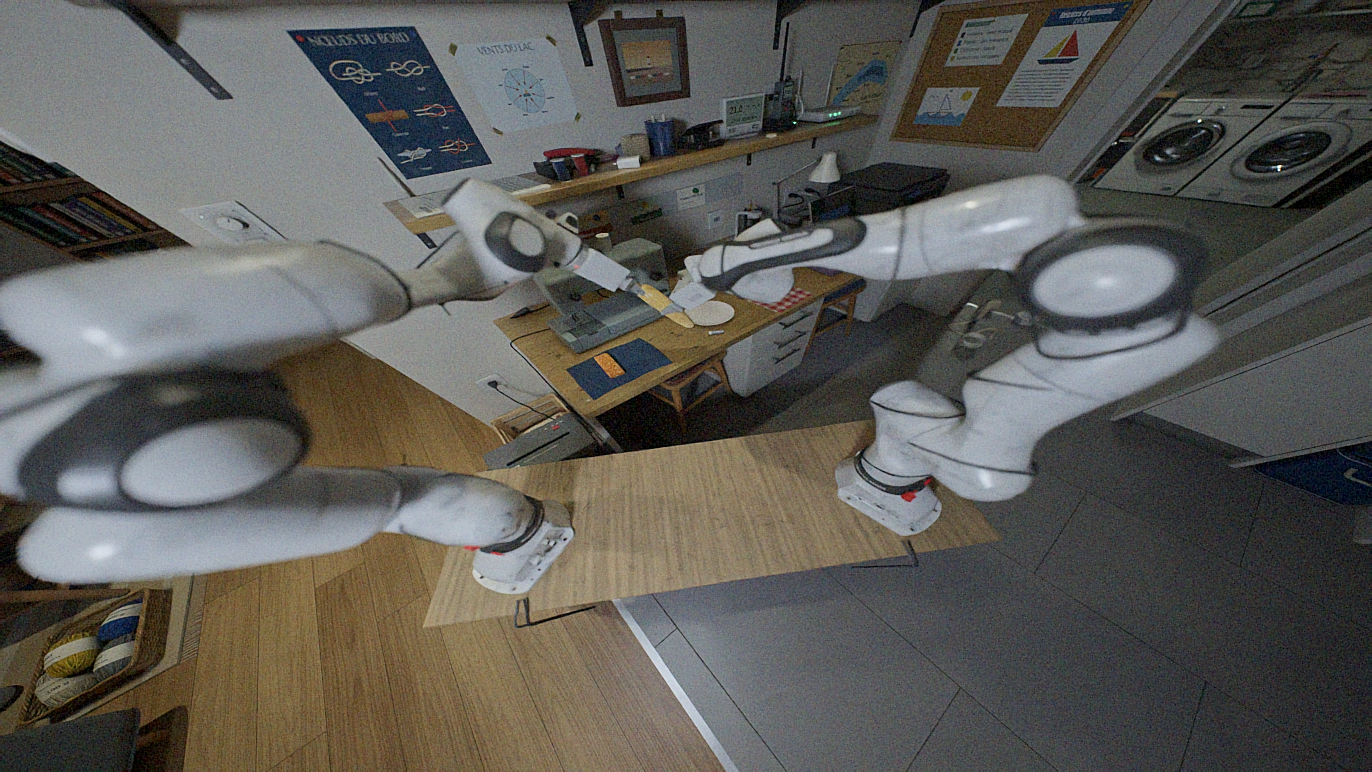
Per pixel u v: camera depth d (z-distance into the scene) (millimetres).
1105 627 970
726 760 833
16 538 1246
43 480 167
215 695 987
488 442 1599
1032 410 378
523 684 961
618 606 1084
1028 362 370
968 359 1798
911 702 886
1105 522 1173
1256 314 1239
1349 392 978
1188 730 821
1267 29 2674
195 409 199
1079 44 1123
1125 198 3260
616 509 768
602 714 907
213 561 258
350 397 1892
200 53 545
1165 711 846
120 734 835
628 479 822
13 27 457
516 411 1509
